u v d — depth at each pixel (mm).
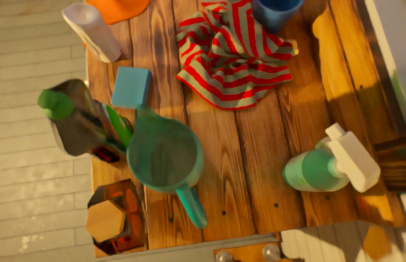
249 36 552
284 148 527
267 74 556
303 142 530
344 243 616
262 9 505
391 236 453
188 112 549
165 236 491
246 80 532
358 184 317
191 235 491
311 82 560
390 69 401
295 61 573
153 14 606
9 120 1451
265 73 552
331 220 494
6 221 1325
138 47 586
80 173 1376
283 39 541
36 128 1438
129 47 587
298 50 579
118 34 595
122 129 444
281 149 527
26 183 1368
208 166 521
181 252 1277
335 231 651
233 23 548
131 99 533
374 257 509
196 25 588
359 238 550
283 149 527
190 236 491
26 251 1290
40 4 1628
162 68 573
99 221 376
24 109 1465
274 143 530
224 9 575
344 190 506
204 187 512
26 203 1344
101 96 560
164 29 596
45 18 1604
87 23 448
